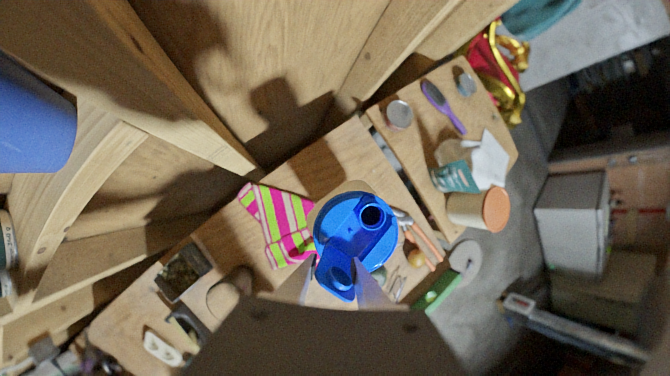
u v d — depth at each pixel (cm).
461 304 148.5
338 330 6.5
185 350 40.5
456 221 61.3
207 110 25.6
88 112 8.4
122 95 7.8
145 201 38.9
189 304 42.7
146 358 36.3
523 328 174.2
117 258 31.7
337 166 53.4
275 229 49.0
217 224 46.3
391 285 54.7
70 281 15.9
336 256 21.2
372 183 55.1
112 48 5.1
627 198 89.6
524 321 124.5
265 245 48.5
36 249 5.9
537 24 38.0
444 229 63.9
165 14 11.2
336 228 22.0
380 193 55.4
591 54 75.9
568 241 138.9
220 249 46.0
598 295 100.5
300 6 22.1
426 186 63.2
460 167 50.2
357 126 55.1
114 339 33.8
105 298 42.9
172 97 11.6
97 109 8.6
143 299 39.3
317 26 28.7
